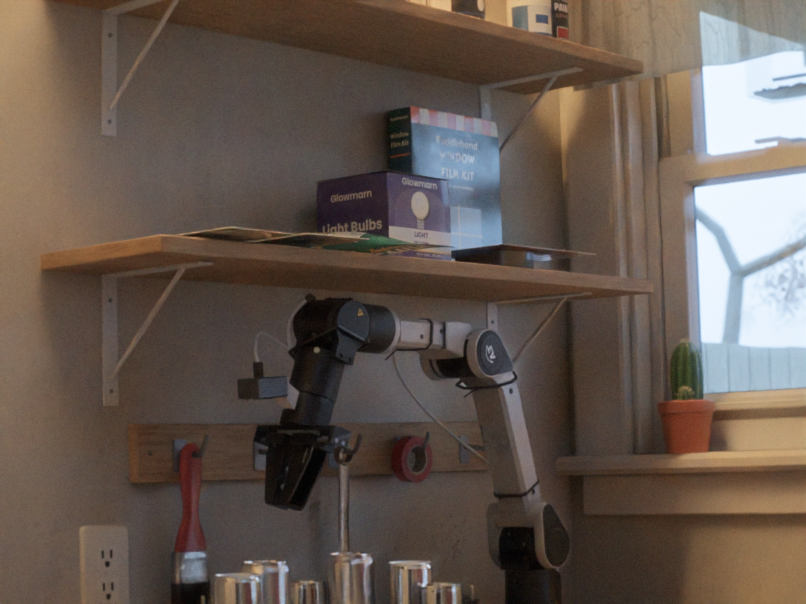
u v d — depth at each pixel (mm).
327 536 2276
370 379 2359
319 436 1976
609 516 2620
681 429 2487
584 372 2642
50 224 1987
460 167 2444
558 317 2675
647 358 2628
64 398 1983
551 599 2290
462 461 2454
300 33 2222
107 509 2015
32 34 1985
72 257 1929
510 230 2605
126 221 2070
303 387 1999
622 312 2611
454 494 2467
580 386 2645
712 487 2478
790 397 2475
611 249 2626
